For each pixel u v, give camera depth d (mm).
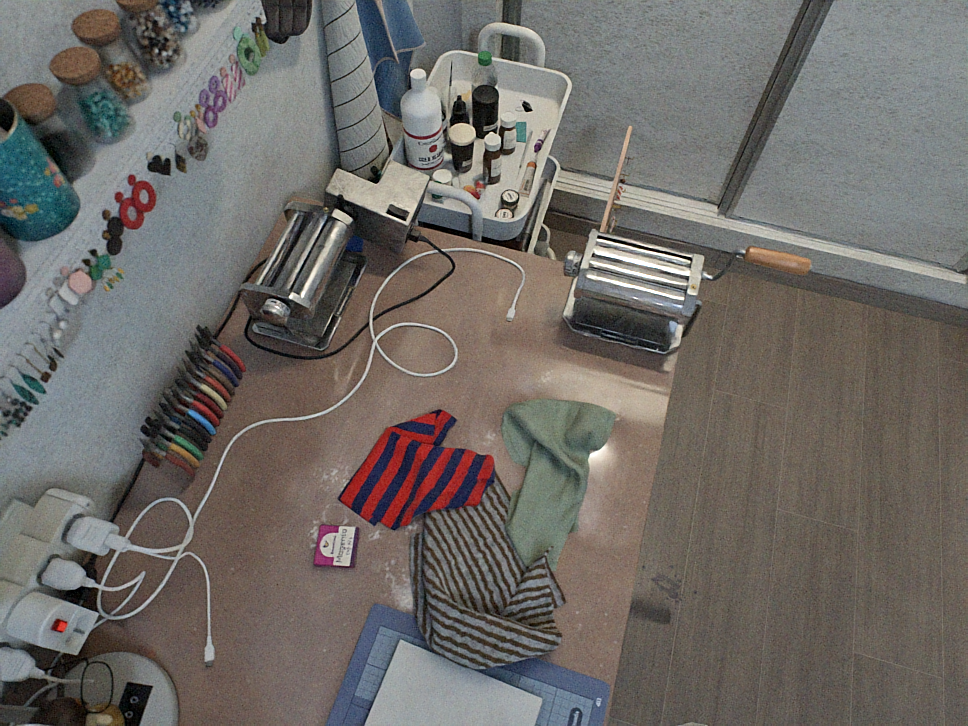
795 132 1721
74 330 869
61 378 869
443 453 1057
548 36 1734
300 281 1067
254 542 1003
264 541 1004
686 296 1062
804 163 1790
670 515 1792
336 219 1126
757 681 1609
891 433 1913
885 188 1785
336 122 1409
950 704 1593
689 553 1746
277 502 1031
